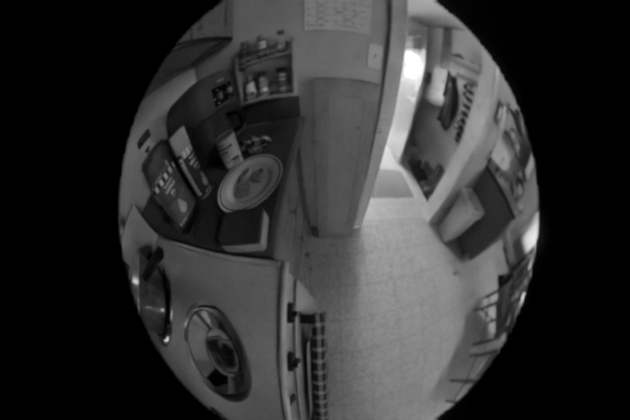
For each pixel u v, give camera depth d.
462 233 1.107
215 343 0.124
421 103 1.653
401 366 0.574
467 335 0.505
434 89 1.158
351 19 0.226
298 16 0.209
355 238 1.249
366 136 0.622
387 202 1.501
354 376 0.581
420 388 0.359
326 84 0.449
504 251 0.891
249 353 0.117
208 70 0.263
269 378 0.098
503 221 0.454
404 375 0.511
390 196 1.550
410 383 0.438
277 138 0.442
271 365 0.113
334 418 0.307
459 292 0.839
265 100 0.495
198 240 0.204
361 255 1.157
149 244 0.132
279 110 0.529
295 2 0.143
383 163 1.932
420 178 1.745
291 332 0.220
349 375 0.589
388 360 0.632
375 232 1.285
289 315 0.201
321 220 1.063
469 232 0.984
